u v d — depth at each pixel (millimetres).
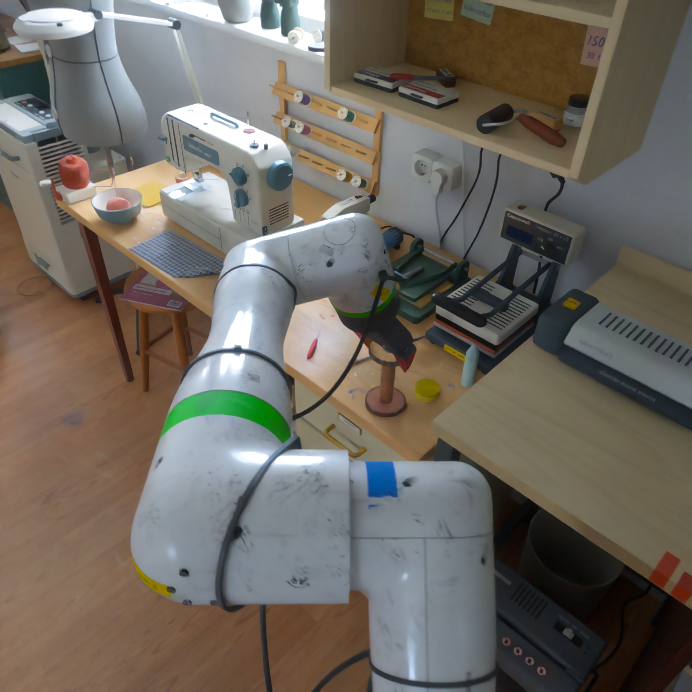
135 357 2393
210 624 1617
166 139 1583
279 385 616
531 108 1247
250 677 1521
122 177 1920
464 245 1597
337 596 477
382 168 1684
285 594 474
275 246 820
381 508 478
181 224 1682
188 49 2049
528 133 1148
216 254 1601
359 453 1242
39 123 2220
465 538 477
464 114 1213
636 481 884
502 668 1266
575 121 1163
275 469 488
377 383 1253
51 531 1813
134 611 1639
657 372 963
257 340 661
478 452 920
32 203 2375
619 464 906
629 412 986
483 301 1293
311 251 808
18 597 1661
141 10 2135
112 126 1907
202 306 1451
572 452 921
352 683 1516
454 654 460
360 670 1539
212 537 458
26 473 1968
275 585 467
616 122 1033
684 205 1180
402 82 1304
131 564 1740
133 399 2224
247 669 1535
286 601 483
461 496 487
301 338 1354
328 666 1545
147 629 1604
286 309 769
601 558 1611
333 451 518
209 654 1560
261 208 1448
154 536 464
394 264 1524
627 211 1263
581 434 949
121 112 1905
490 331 1230
